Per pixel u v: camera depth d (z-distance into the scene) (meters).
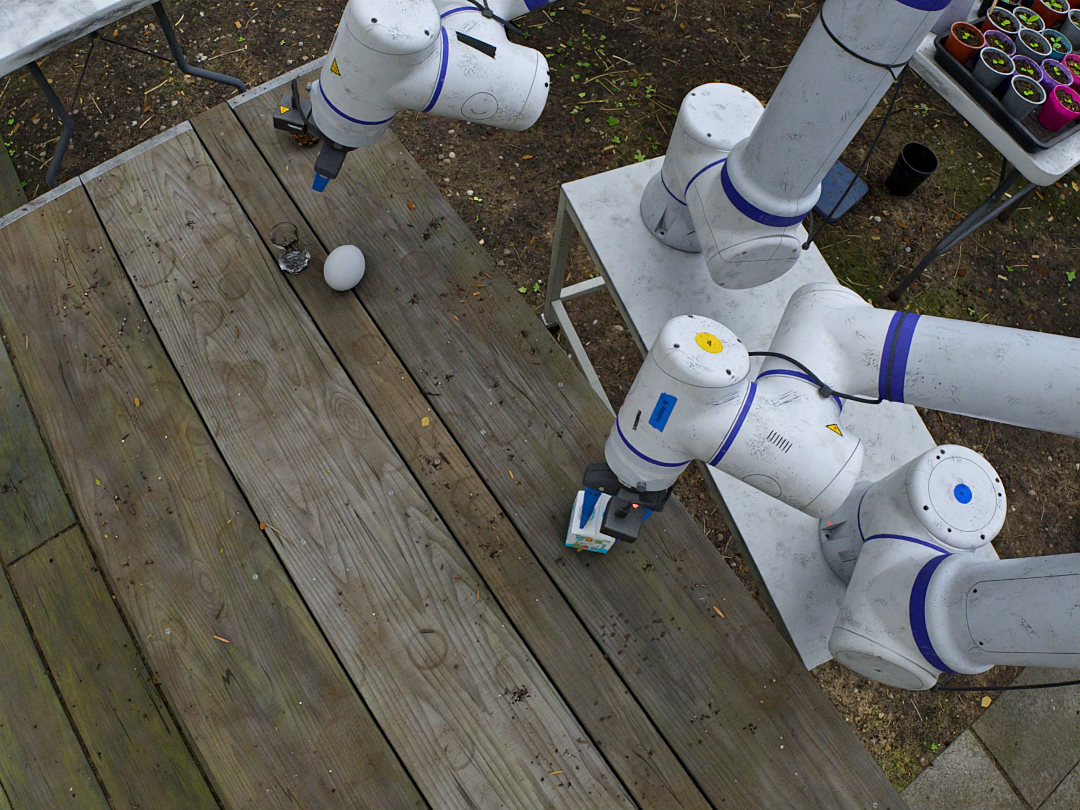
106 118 2.333
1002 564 0.837
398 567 1.051
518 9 0.887
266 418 1.123
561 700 0.996
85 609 1.755
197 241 1.234
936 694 1.782
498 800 0.943
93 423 1.105
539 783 0.954
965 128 2.511
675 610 1.048
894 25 0.800
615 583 1.058
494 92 0.830
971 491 1.008
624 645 1.026
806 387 0.764
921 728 1.751
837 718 1.000
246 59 2.448
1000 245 2.321
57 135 2.300
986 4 1.621
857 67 0.865
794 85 0.950
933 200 2.372
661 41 2.567
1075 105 1.474
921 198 2.372
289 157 1.308
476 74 0.811
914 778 1.707
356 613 1.024
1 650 1.701
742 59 2.555
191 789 1.620
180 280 1.204
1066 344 0.665
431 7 0.754
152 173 1.284
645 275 1.444
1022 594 0.773
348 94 0.797
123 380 1.133
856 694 1.777
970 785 1.699
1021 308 2.233
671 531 1.090
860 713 1.759
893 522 1.036
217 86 2.399
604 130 2.391
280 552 1.049
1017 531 1.954
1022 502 1.989
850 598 1.025
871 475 1.314
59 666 1.698
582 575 1.060
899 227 2.319
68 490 1.863
